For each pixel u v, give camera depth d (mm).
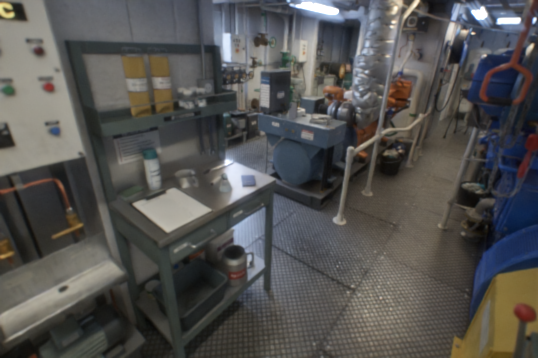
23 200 1215
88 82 1034
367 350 1499
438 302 1804
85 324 1017
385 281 1952
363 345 1523
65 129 834
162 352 1447
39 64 747
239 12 4588
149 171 1300
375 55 2718
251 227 2469
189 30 1345
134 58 1065
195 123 1507
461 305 1789
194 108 1306
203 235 1191
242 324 1610
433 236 2448
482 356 1111
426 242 2368
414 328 1628
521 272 1271
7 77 705
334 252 2209
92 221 1380
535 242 1365
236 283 1586
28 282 822
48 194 1283
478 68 1600
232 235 1790
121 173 1257
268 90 2698
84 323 1021
